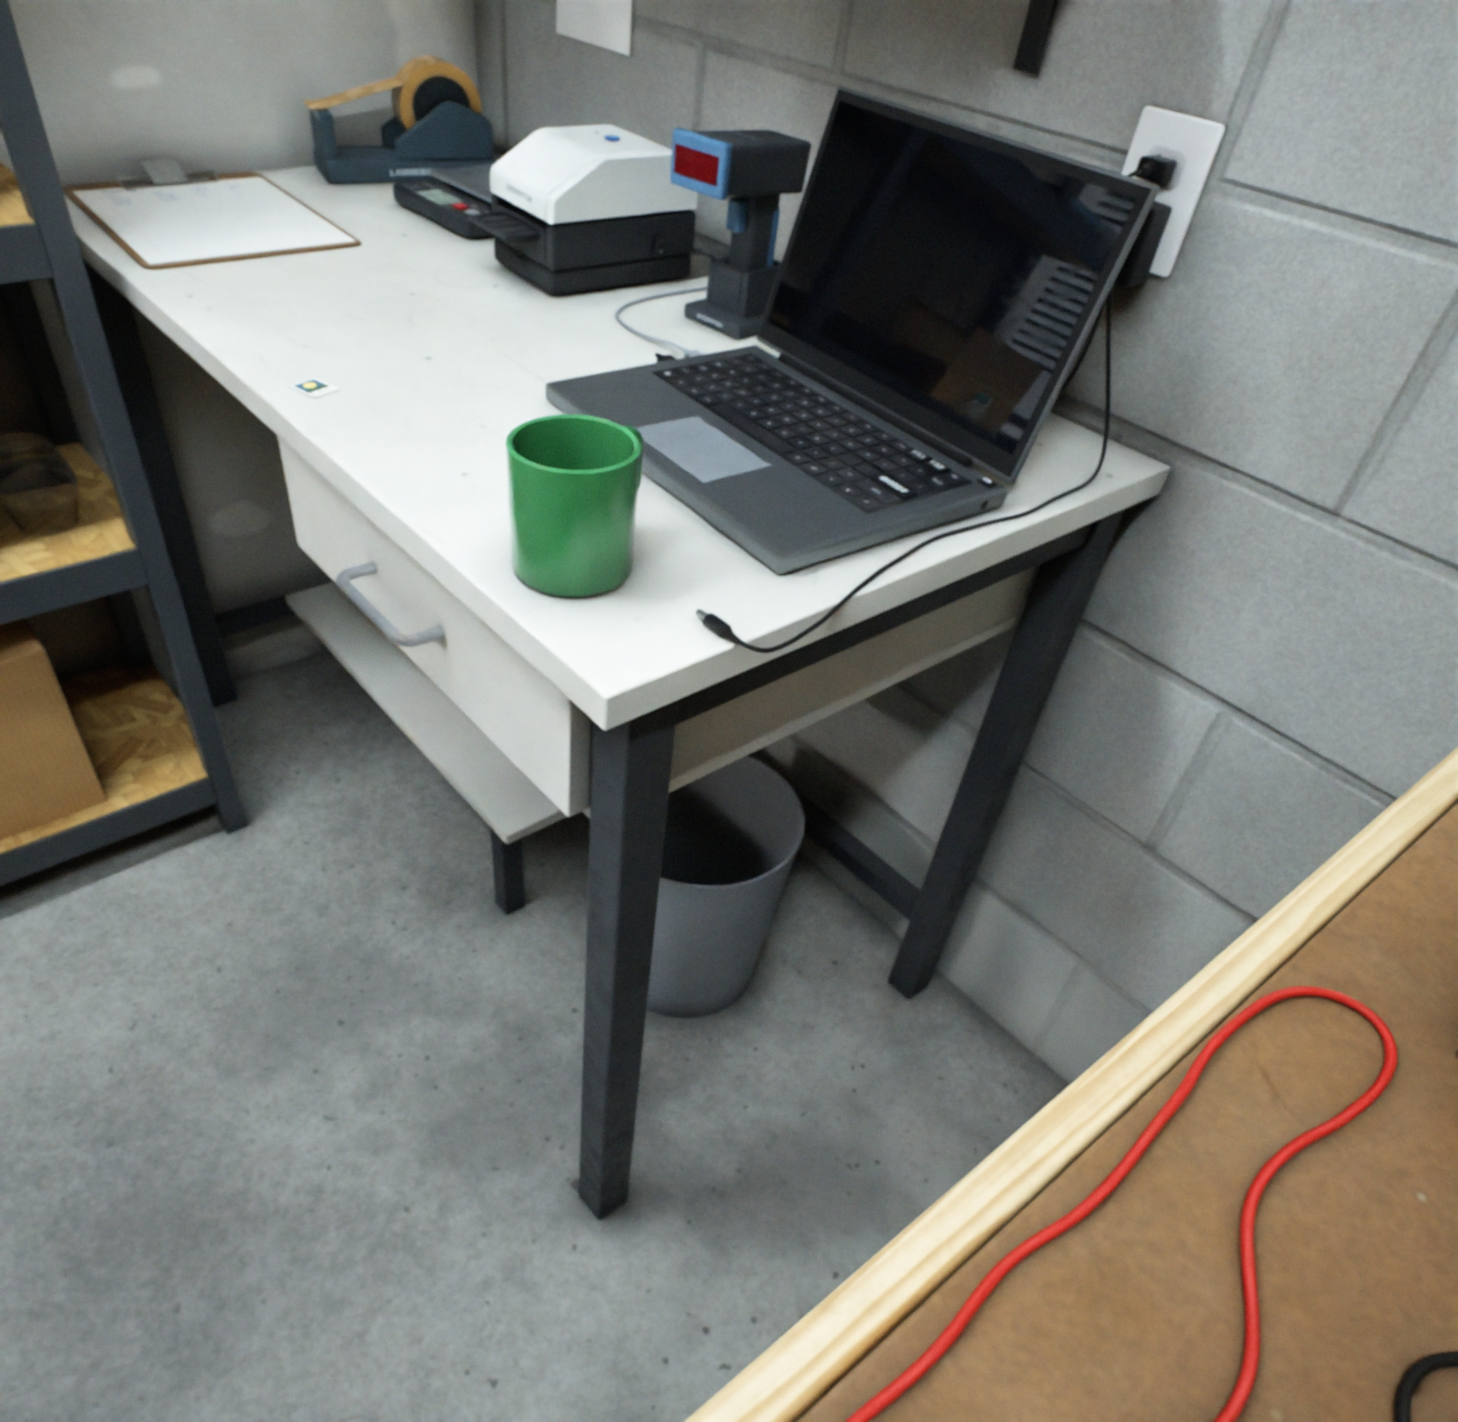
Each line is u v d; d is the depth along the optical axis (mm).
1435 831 444
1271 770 970
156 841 1528
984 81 925
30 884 1451
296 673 1840
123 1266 1095
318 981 1374
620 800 721
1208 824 1044
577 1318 1094
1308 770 943
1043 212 771
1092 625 1057
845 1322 278
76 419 1419
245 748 1689
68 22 1177
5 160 1213
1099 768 1120
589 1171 1122
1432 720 847
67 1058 1263
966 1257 295
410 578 828
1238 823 1018
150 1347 1041
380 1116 1242
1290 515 869
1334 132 745
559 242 1070
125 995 1334
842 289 920
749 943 1291
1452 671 822
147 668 1635
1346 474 825
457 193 1283
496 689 782
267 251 1136
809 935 1500
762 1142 1258
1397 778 886
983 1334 278
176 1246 1114
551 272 1090
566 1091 1286
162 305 1007
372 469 801
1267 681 940
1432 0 678
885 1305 282
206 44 1268
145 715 1554
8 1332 1040
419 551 748
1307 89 747
